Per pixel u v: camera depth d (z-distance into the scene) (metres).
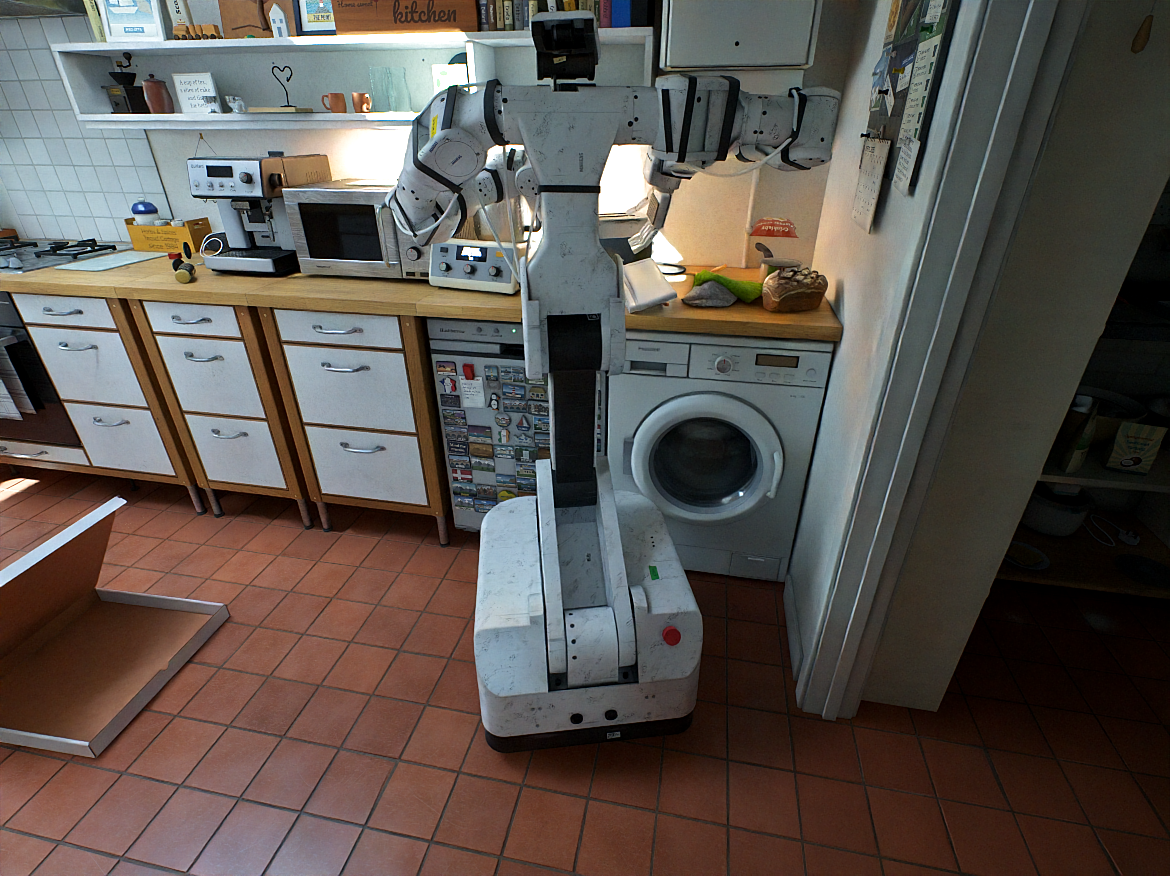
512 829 1.280
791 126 1.123
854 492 1.213
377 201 1.764
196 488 2.258
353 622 1.808
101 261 2.138
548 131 1.118
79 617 1.824
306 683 1.615
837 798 1.337
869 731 1.484
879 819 1.297
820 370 1.565
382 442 1.948
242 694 1.582
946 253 0.966
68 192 2.440
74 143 2.331
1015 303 1.042
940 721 1.508
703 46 1.541
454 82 1.800
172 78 2.135
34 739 1.426
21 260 2.161
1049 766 1.403
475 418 1.859
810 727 1.494
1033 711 1.533
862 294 1.333
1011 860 1.225
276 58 2.033
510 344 1.780
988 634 1.763
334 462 2.031
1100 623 1.800
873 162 1.254
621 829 1.279
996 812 1.310
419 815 1.306
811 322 1.503
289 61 2.029
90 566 1.758
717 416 1.646
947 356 1.031
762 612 1.843
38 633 1.711
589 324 1.268
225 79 2.100
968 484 1.219
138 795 1.345
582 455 1.464
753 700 1.563
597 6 1.634
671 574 1.437
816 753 1.432
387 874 1.204
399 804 1.327
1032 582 1.899
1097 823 1.289
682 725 1.418
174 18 1.895
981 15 0.825
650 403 1.712
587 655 1.280
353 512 2.316
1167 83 0.865
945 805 1.323
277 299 1.751
